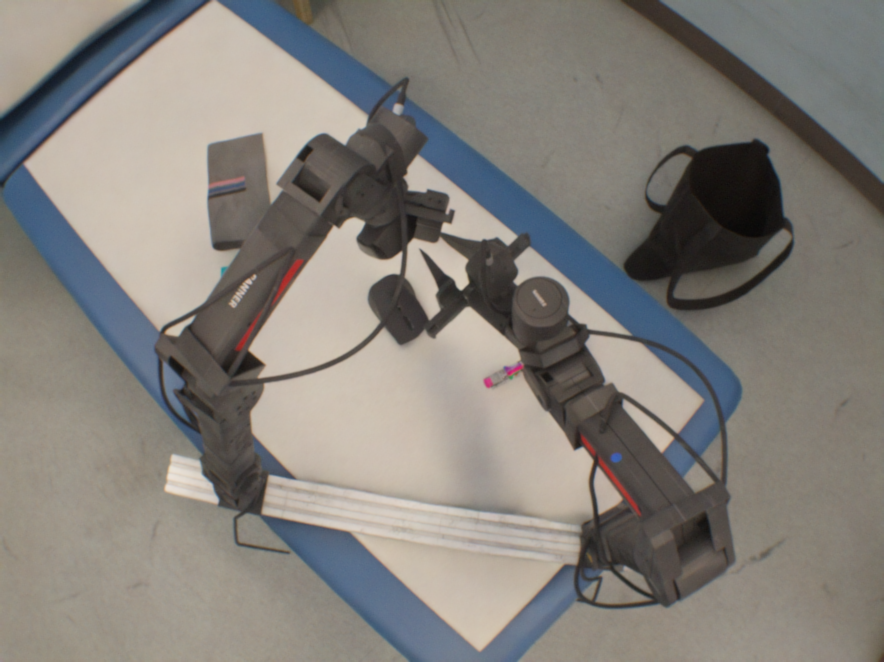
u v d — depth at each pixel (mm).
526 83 2109
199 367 710
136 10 1455
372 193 746
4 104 1326
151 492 1760
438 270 939
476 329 1231
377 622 1099
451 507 1116
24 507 1741
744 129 2066
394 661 1636
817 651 1604
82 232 1297
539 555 1090
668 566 685
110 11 1384
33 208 1325
